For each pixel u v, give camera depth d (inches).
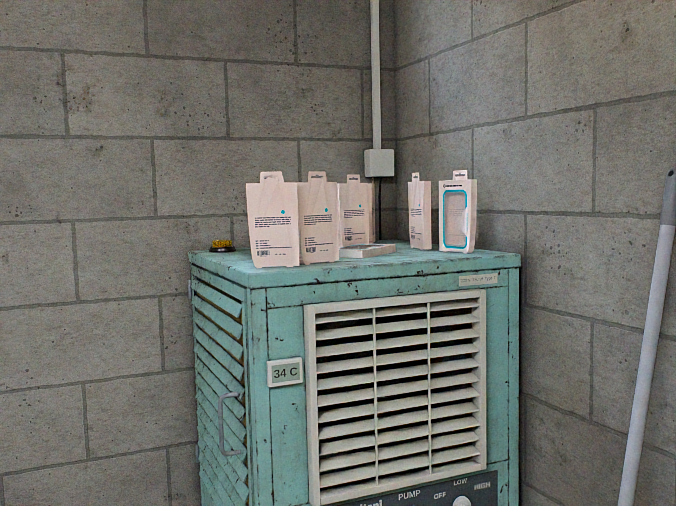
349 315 52.39
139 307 70.05
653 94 46.03
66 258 66.86
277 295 50.19
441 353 55.81
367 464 56.86
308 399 51.39
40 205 65.54
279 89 74.13
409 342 54.45
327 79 76.27
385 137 79.75
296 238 52.44
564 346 55.64
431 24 71.49
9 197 64.42
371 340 54.07
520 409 61.51
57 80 65.25
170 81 69.46
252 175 73.70
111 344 69.23
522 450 61.60
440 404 61.12
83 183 66.93
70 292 67.27
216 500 63.55
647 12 46.08
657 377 47.15
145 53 68.27
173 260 71.05
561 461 56.83
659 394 47.08
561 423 56.55
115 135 67.76
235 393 52.42
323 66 75.95
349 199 66.36
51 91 65.12
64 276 66.92
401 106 78.56
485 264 57.22
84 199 67.09
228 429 57.97
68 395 67.97
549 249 56.61
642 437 44.38
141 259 69.74
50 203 65.88
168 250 70.76
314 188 54.00
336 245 55.69
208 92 71.09
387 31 78.74
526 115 58.28
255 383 50.06
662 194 45.84
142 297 70.09
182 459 73.15
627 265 49.01
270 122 74.03
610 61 49.33
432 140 72.71
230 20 71.40
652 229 46.78
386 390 54.29
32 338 66.22
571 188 53.79
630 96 47.84
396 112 79.77
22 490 66.98
